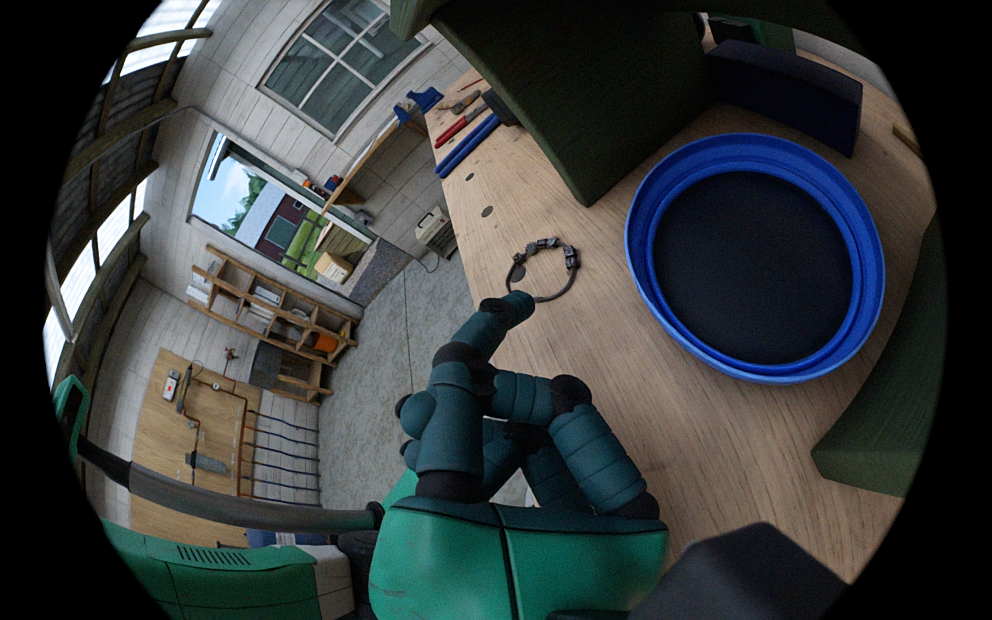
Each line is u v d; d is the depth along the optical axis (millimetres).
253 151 1207
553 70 139
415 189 1864
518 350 219
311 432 2387
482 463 72
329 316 2529
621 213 209
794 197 110
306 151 1383
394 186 1798
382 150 1574
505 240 286
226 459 1425
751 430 97
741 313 122
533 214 276
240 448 1548
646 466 127
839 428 52
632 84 156
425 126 1537
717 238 145
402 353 1942
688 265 155
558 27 116
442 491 59
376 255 3167
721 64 132
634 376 156
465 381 89
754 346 111
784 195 116
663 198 178
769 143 112
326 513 338
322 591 141
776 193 121
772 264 114
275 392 2221
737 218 138
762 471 83
